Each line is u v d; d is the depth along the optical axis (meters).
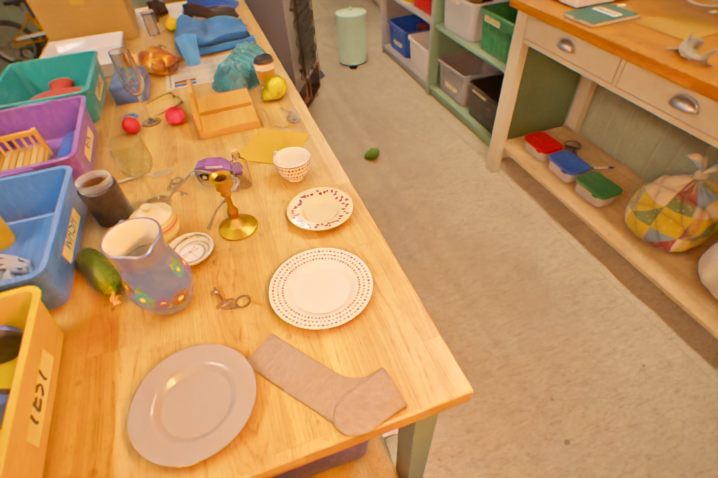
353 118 2.891
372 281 0.754
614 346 1.581
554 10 1.623
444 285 1.832
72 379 0.673
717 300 1.514
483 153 2.511
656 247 1.691
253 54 1.425
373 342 0.689
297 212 0.903
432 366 0.653
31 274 0.692
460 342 1.632
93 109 1.245
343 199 0.923
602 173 2.063
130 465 0.576
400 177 2.391
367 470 1.150
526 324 1.670
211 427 0.601
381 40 3.875
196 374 0.661
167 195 1.000
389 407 0.597
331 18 4.391
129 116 1.233
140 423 0.599
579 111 2.269
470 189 2.281
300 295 0.759
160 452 0.569
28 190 0.922
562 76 2.241
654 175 2.034
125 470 0.571
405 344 0.683
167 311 0.730
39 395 0.602
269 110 1.268
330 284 0.773
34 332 0.631
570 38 1.588
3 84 1.285
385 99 3.059
